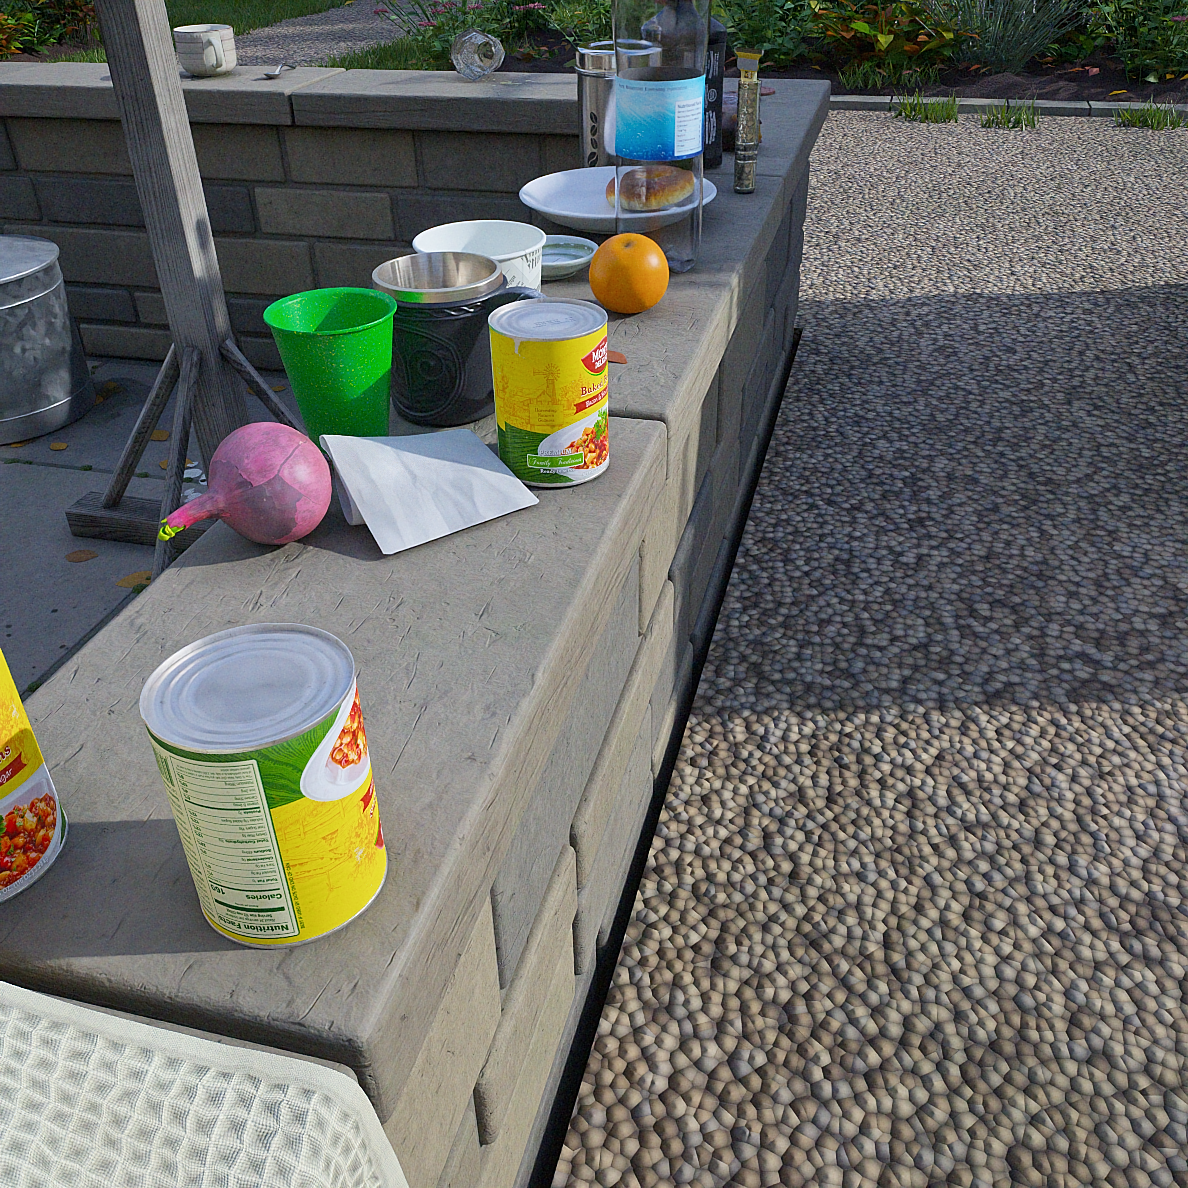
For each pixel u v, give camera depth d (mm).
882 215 2914
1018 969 966
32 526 1844
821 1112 861
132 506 1796
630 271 969
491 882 525
